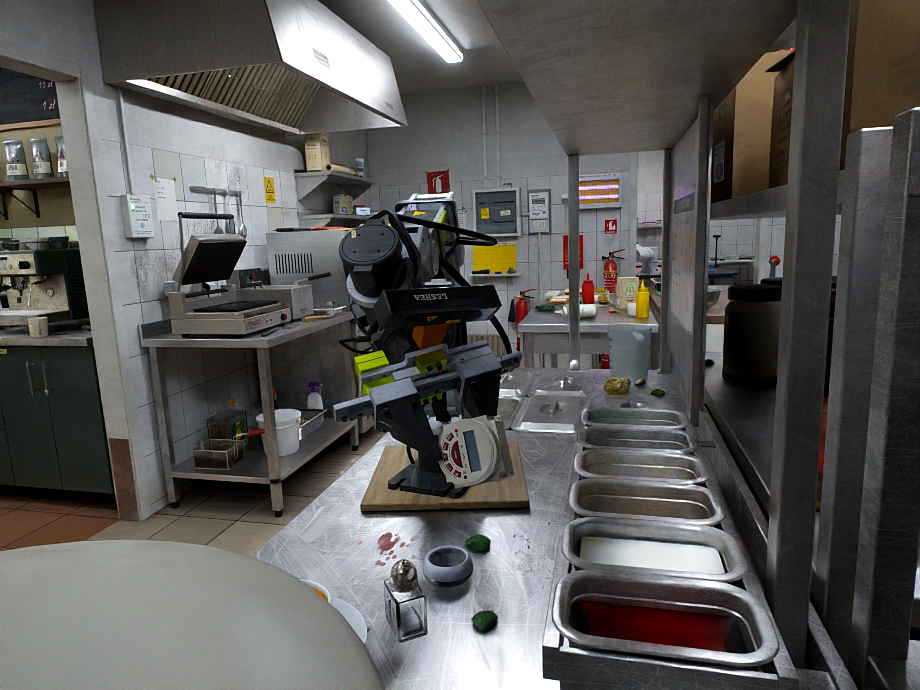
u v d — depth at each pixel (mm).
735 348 1333
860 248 521
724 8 590
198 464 3075
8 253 2987
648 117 1155
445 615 659
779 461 515
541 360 5477
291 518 2873
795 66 477
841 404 547
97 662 205
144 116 2918
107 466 2964
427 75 4824
